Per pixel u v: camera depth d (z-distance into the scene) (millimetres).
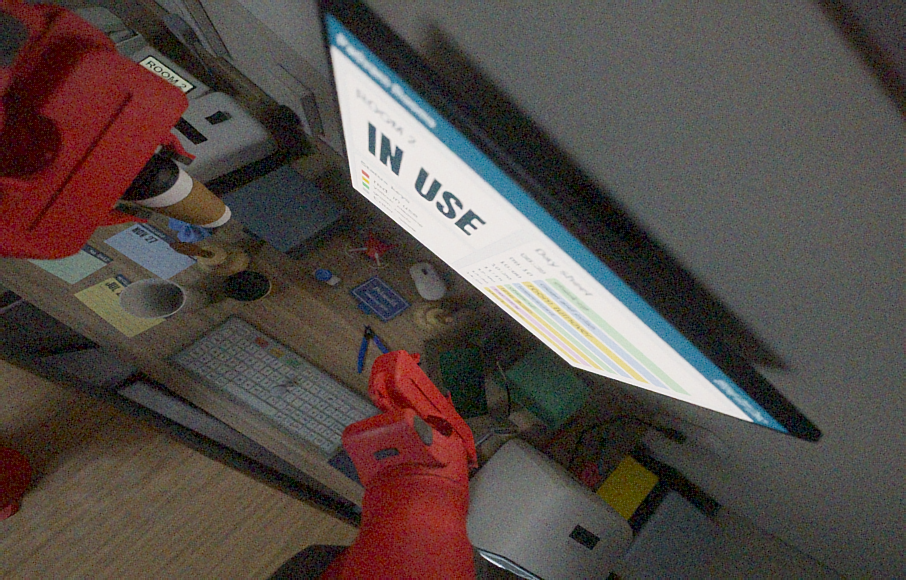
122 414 537
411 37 260
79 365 1084
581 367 468
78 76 185
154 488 535
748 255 232
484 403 532
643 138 208
